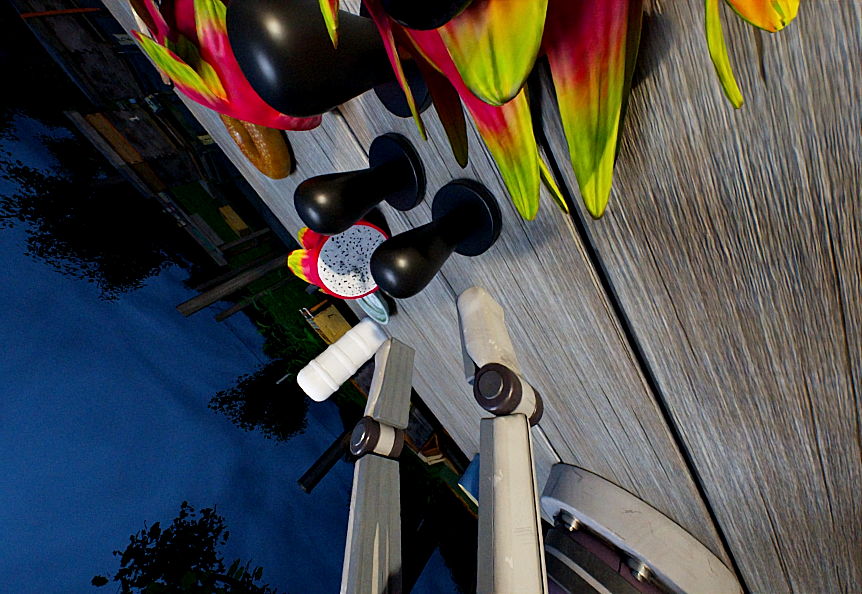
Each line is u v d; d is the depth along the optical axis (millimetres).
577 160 79
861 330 93
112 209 28632
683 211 104
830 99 71
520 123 69
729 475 167
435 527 4724
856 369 99
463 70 51
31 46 3417
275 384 36661
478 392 60
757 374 122
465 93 72
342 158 239
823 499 137
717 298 114
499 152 82
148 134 2110
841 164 76
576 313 167
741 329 115
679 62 83
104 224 28375
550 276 163
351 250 240
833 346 100
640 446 206
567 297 164
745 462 154
